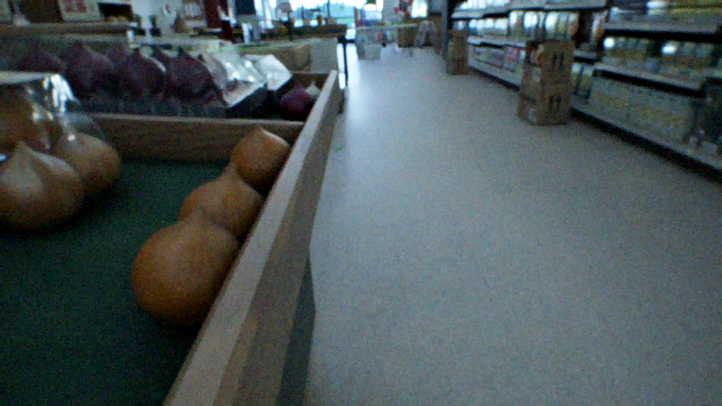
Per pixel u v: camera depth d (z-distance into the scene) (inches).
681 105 103.36
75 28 35.18
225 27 478.15
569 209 86.74
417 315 58.74
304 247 16.02
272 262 9.79
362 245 77.74
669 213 82.62
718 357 48.70
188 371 6.56
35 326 10.91
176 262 10.12
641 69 121.10
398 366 50.35
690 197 88.79
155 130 23.15
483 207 89.92
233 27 495.23
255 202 13.80
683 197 88.98
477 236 78.46
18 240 14.81
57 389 9.16
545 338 53.23
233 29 495.99
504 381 47.41
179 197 18.92
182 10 381.61
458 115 171.93
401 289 64.55
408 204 93.49
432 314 58.76
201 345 7.08
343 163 122.67
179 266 10.10
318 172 21.38
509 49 225.70
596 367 48.46
